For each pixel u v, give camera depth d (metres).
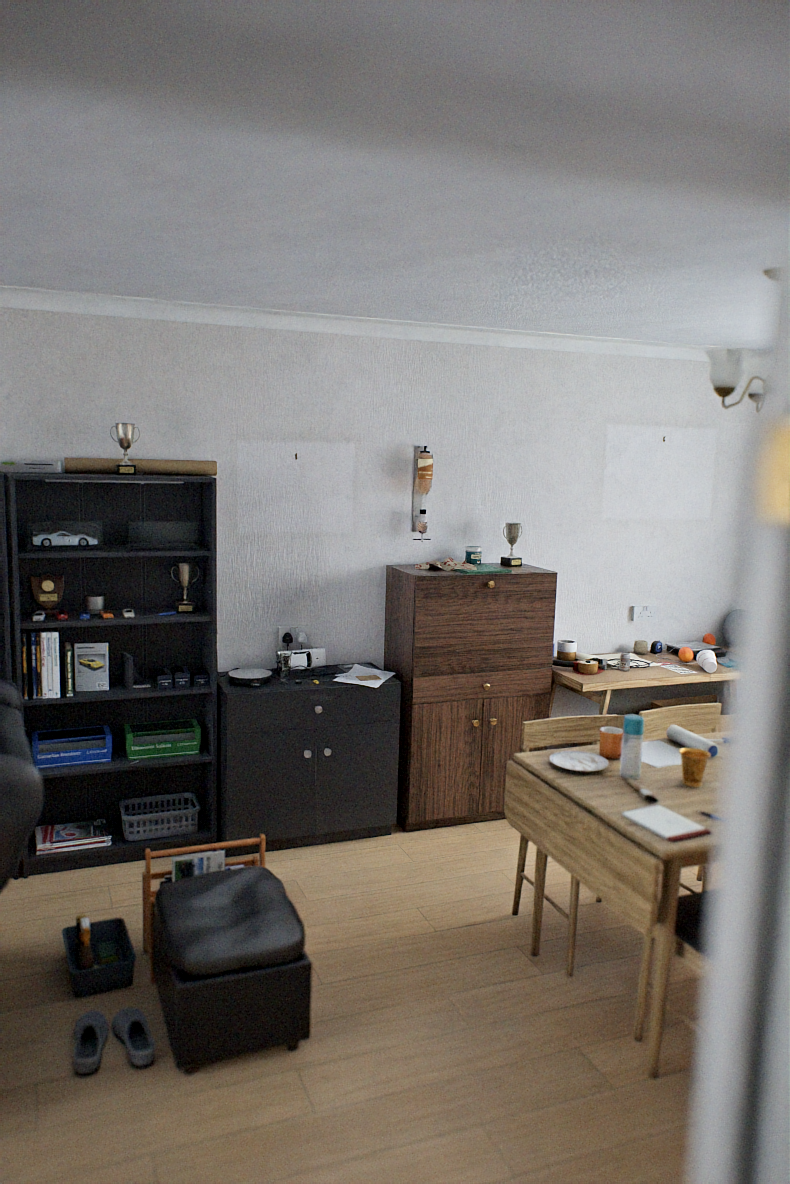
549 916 3.682
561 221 2.349
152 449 4.045
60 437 3.901
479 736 4.435
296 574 4.380
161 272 3.254
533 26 0.432
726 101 0.478
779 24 0.480
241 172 2.008
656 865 2.543
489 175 1.972
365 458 4.412
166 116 1.677
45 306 3.792
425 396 4.474
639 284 3.200
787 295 0.733
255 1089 2.659
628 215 2.272
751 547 0.774
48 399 3.860
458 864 4.111
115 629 4.095
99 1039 2.769
